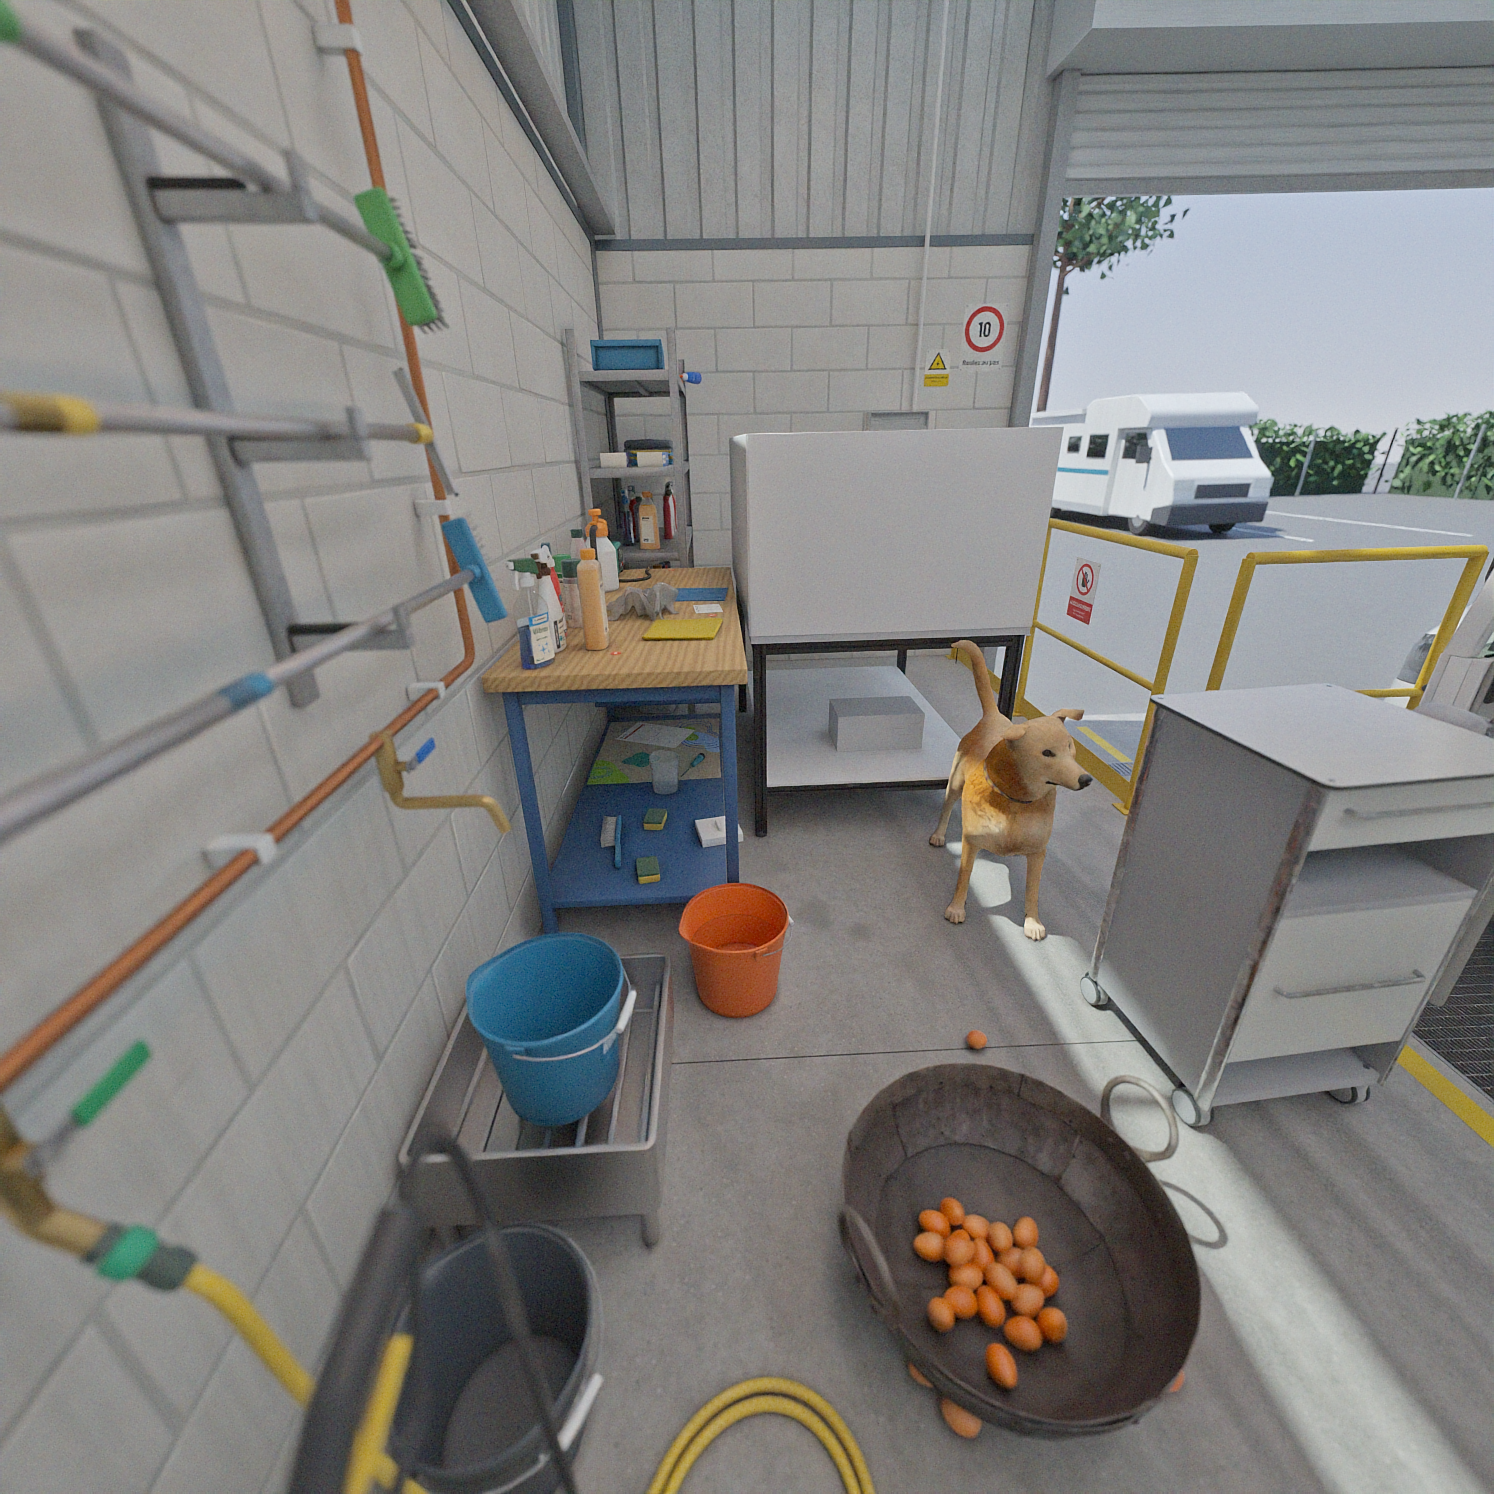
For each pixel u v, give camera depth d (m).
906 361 3.966
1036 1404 1.029
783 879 2.327
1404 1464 0.995
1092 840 2.515
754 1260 1.246
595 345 2.798
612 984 1.361
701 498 4.224
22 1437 0.560
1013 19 3.414
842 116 3.553
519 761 1.735
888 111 3.536
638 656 1.741
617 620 2.108
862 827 2.631
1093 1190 1.261
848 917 2.134
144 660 0.697
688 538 3.552
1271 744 1.229
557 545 2.535
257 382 0.887
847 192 3.666
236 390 0.848
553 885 1.992
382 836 1.163
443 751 1.428
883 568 2.168
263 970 0.856
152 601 0.709
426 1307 1.012
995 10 3.412
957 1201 1.282
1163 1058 1.525
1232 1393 1.067
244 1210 0.812
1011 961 1.941
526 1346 0.582
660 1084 1.261
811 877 2.334
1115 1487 0.975
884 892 2.249
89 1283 0.618
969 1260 1.188
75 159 0.645
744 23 3.374
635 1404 1.066
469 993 1.256
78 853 0.619
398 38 1.350
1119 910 1.636
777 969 1.773
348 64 1.067
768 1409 1.049
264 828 0.867
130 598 0.683
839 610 2.216
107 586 0.658
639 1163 1.153
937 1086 1.379
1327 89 3.507
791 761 2.659
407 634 0.906
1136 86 3.464
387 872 1.176
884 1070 1.614
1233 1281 1.205
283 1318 0.876
